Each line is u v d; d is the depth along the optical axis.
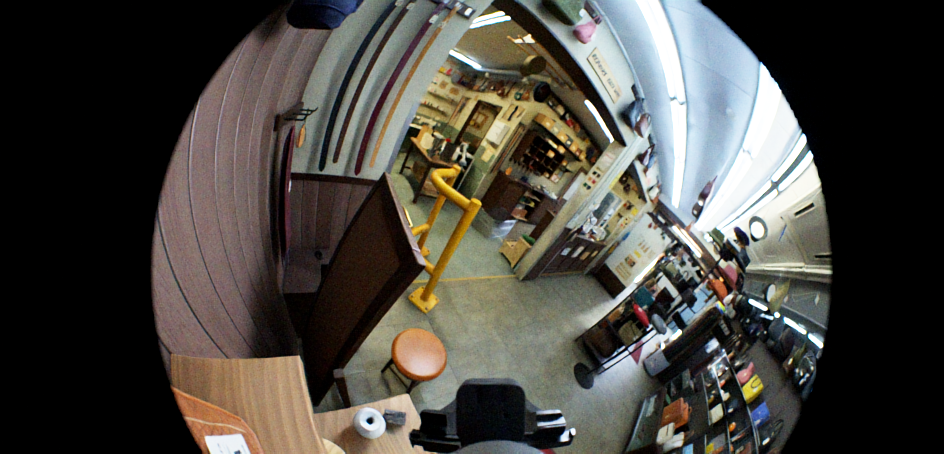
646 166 2.336
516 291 2.856
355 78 0.527
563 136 3.721
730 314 2.191
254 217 0.340
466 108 4.389
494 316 2.290
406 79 0.636
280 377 0.114
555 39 0.702
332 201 0.932
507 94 3.348
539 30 0.668
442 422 0.180
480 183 4.052
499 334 2.133
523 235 3.144
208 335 0.095
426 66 0.651
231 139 0.103
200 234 0.083
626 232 4.403
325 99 0.518
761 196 0.625
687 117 0.985
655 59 0.643
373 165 0.895
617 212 5.114
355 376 1.121
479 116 5.257
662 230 3.925
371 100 0.661
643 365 3.338
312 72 0.366
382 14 0.291
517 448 0.088
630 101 1.319
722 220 1.849
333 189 0.887
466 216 1.399
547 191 4.873
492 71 2.954
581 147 4.522
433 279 1.729
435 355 1.129
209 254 0.118
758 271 1.313
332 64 0.400
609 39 0.711
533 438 0.170
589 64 0.907
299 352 0.962
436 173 1.481
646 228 4.238
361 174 0.931
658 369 3.050
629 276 4.622
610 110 1.348
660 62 0.633
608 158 2.056
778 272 0.738
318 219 0.945
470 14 0.459
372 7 0.243
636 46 0.649
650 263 4.218
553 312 2.966
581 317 3.312
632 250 4.545
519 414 0.121
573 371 2.266
